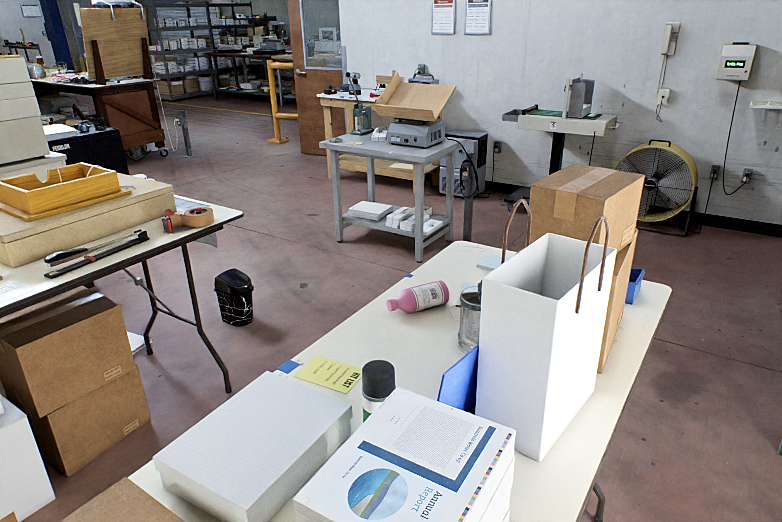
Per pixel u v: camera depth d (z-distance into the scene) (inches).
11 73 121.57
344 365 54.63
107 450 93.10
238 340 122.70
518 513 38.59
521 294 38.57
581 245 46.29
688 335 121.33
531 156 203.11
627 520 78.73
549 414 41.51
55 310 86.94
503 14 190.79
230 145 298.08
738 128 165.42
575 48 182.00
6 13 568.80
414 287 63.62
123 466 89.77
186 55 647.85
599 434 45.45
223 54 422.18
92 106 423.99
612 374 52.67
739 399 101.94
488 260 75.39
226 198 214.91
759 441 92.38
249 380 109.44
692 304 133.55
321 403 45.02
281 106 411.32
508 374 41.75
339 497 29.82
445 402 42.22
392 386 40.83
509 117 184.69
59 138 170.13
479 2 193.29
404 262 158.28
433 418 35.30
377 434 34.08
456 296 67.21
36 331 81.41
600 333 47.11
